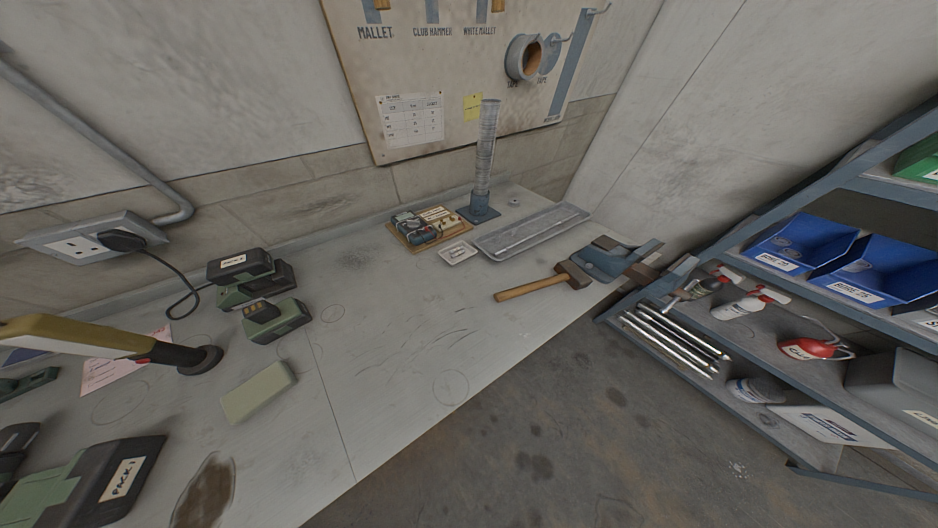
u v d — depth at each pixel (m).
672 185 1.055
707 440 1.024
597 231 0.771
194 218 0.526
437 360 0.475
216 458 0.369
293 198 0.612
